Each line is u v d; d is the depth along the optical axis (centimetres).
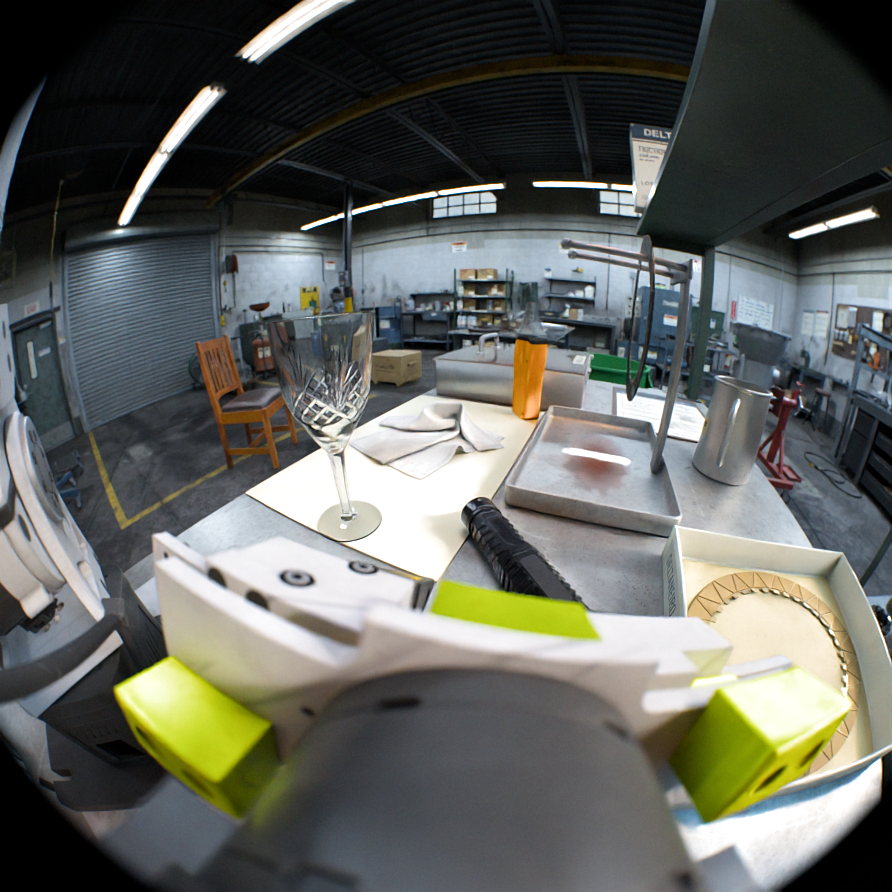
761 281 407.3
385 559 24.5
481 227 609.1
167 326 394.8
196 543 23.4
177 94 98.8
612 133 307.2
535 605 5.3
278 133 279.9
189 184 320.5
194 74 84.9
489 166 500.7
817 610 12.8
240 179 283.4
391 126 332.7
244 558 5.9
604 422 51.5
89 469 182.5
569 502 28.9
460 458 40.9
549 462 39.7
